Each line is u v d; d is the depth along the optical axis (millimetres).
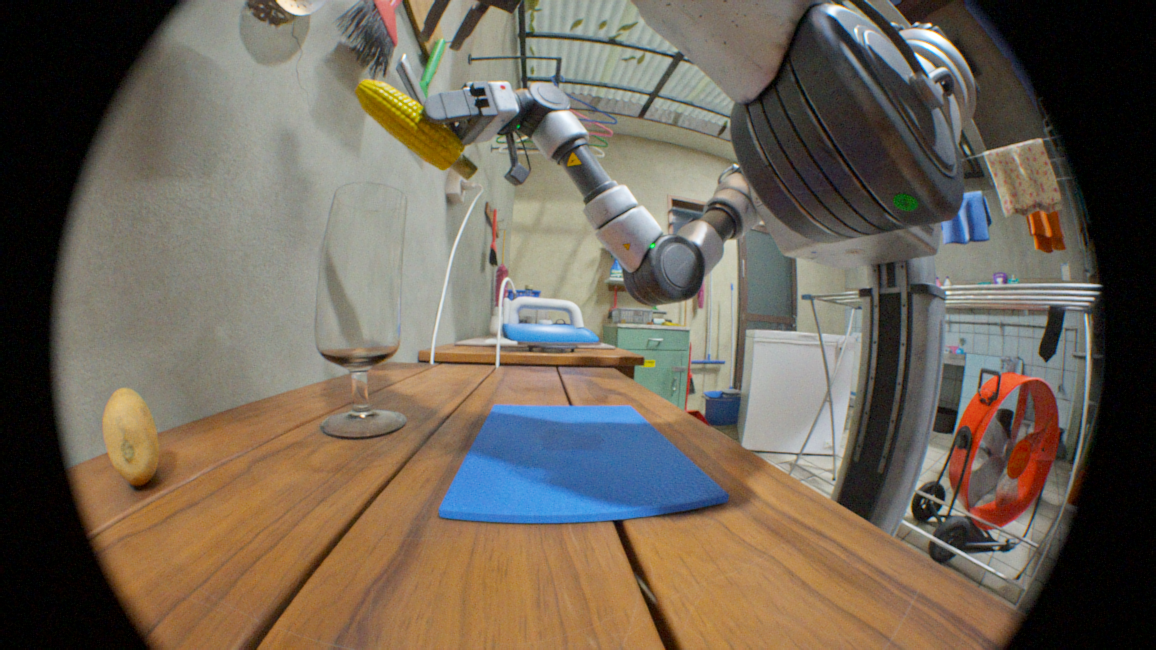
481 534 95
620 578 76
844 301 1063
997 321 818
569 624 57
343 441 152
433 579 67
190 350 101
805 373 1613
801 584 57
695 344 2825
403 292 564
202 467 63
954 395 1369
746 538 88
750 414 1787
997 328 828
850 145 53
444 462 151
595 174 363
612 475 140
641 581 80
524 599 65
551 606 63
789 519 94
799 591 55
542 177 2539
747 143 99
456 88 629
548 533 100
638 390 370
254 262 174
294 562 50
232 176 115
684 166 2696
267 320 203
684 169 2698
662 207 2695
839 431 1490
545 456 161
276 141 154
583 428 211
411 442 171
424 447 167
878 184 54
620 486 129
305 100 168
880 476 284
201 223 95
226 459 83
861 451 338
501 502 111
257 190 154
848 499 340
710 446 186
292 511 74
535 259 2588
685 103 1993
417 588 61
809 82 51
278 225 199
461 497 111
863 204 67
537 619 58
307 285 267
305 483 96
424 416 226
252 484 76
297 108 162
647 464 152
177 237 72
